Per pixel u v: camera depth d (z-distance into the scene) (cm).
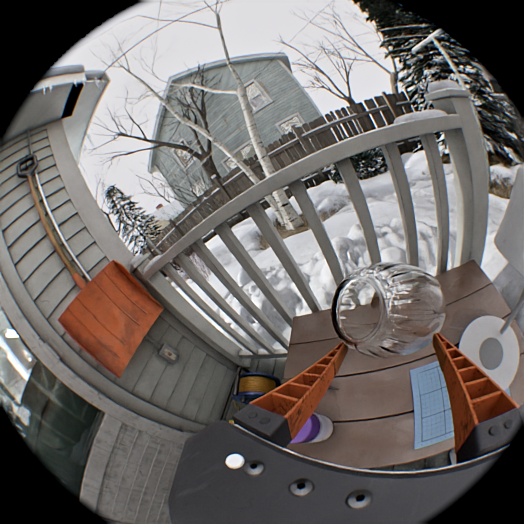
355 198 33.8
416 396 18.3
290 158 339.9
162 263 57.3
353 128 257.2
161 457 38.2
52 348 23.6
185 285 71.4
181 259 59.6
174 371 75.4
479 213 19.4
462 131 10.6
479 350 12.6
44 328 23.2
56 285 34.3
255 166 365.6
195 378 84.9
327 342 42.2
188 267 61.5
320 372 9.8
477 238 23.3
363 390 27.0
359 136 22.4
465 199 22.1
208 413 79.0
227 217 40.2
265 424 5.2
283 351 89.3
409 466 17.5
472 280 23.2
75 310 38.7
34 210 21.6
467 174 17.0
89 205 53.1
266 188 33.8
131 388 51.0
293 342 48.6
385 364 28.3
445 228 29.1
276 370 97.7
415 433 12.7
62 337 31.4
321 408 28.8
